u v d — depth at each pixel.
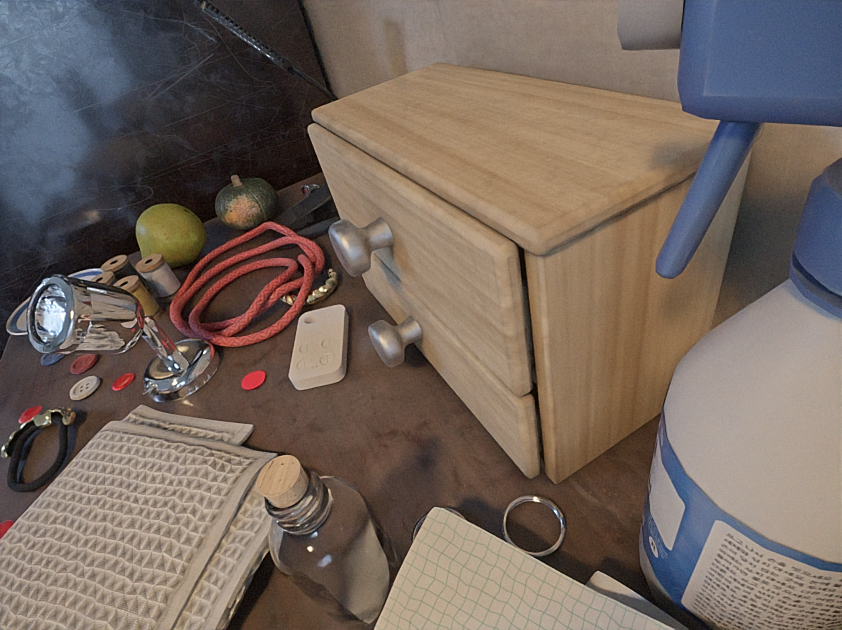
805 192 0.175
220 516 0.240
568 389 0.189
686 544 0.139
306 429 0.296
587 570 0.199
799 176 0.174
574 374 0.186
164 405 0.345
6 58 0.472
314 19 0.579
